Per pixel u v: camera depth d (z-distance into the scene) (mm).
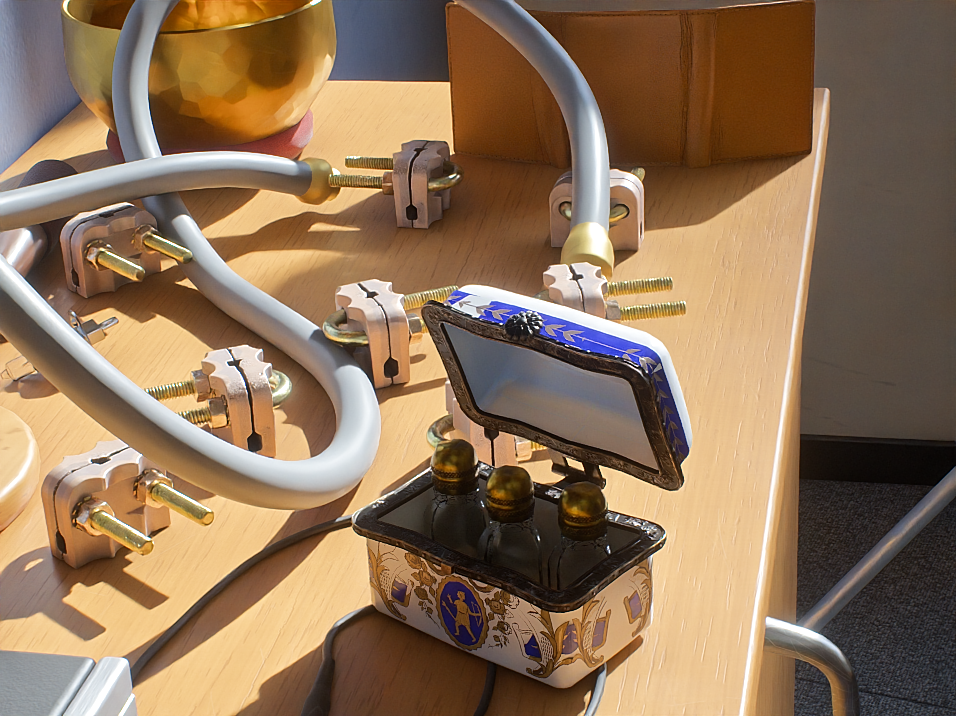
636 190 925
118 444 718
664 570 687
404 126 1105
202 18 1117
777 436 769
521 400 684
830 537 2240
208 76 992
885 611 2103
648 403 614
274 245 962
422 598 647
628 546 632
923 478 2325
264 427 766
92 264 906
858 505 2299
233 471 659
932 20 2110
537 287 903
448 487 657
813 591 2144
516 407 682
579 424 669
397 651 651
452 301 656
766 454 756
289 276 928
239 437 764
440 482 658
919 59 2130
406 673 640
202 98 997
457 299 656
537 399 681
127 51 964
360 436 745
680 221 964
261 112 1015
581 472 670
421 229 971
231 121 1011
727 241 940
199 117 1004
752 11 1000
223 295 880
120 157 1045
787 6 1002
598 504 625
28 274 928
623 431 660
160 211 930
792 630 787
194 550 714
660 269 915
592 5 2172
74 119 1142
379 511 659
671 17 998
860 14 2122
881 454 2323
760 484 736
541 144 1037
